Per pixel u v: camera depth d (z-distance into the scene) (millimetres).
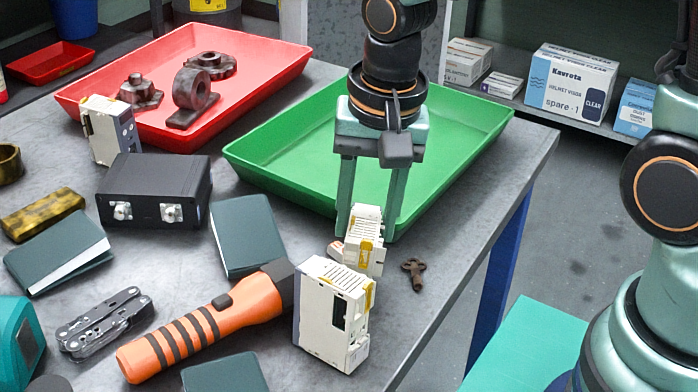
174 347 585
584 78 2346
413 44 538
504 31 3020
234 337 640
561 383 581
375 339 645
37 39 2861
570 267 2050
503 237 1089
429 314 676
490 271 1138
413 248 762
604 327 482
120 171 782
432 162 907
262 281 638
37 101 1027
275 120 908
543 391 576
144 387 584
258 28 3593
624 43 2752
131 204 752
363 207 668
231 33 1171
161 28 2863
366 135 577
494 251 1113
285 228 783
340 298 577
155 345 578
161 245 748
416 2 486
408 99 540
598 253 2110
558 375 647
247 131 966
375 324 662
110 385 583
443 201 840
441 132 977
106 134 838
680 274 400
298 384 596
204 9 3313
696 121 363
